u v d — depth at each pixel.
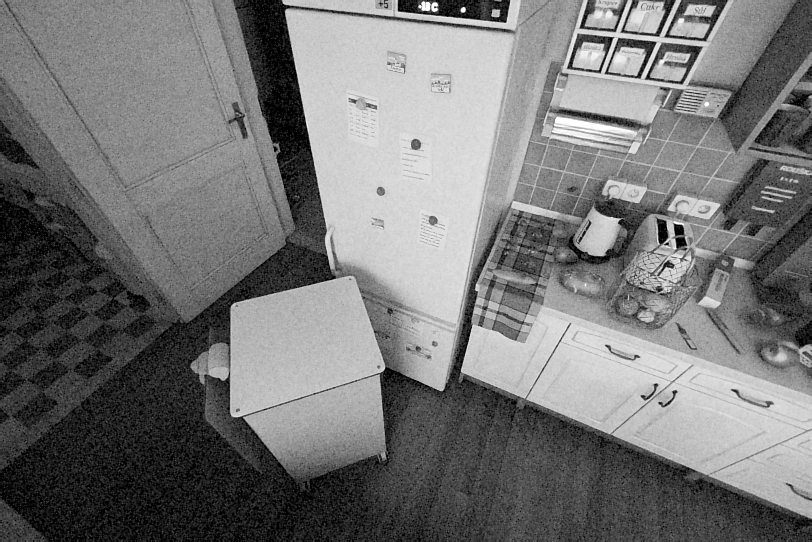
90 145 1.466
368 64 0.881
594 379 1.430
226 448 1.707
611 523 1.514
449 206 1.058
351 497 1.569
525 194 1.647
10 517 1.369
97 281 2.476
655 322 1.221
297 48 0.937
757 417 1.196
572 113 1.293
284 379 1.032
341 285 1.302
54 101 1.323
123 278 2.188
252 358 1.080
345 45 0.875
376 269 1.421
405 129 0.954
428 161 0.987
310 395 1.004
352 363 1.073
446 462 1.676
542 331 1.383
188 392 1.906
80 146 1.439
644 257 1.150
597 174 1.450
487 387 1.938
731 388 1.165
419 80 0.852
